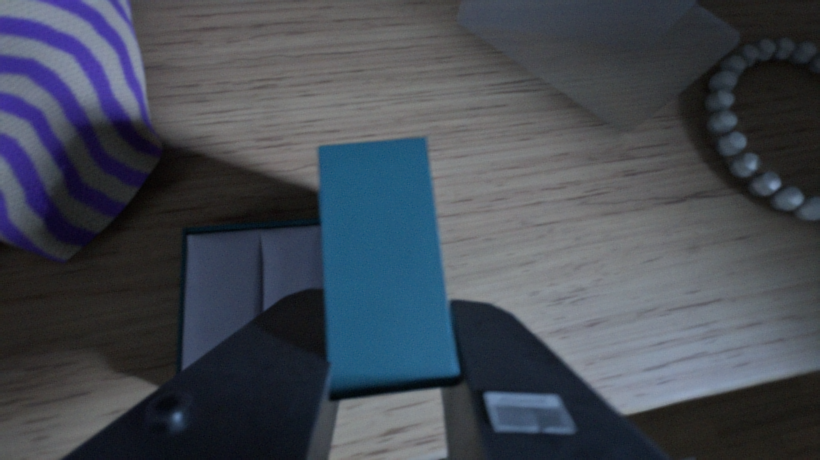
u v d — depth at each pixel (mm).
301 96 170
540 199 168
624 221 169
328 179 88
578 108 182
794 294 167
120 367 136
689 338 157
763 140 187
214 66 170
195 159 158
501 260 159
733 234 172
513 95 181
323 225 86
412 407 141
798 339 161
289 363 77
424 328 80
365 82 175
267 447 59
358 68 177
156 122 161
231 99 167
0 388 131
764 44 190
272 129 165
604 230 167
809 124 192
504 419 68
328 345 79
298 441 61
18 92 132
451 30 187
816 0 216
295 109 168
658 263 165
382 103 173
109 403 132
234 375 73
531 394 75
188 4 178
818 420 1023
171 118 162
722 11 207
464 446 75
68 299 140
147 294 143
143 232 149
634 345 154
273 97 169
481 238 160
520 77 184
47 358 134
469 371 79
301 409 67
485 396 73
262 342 82
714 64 197
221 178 157
